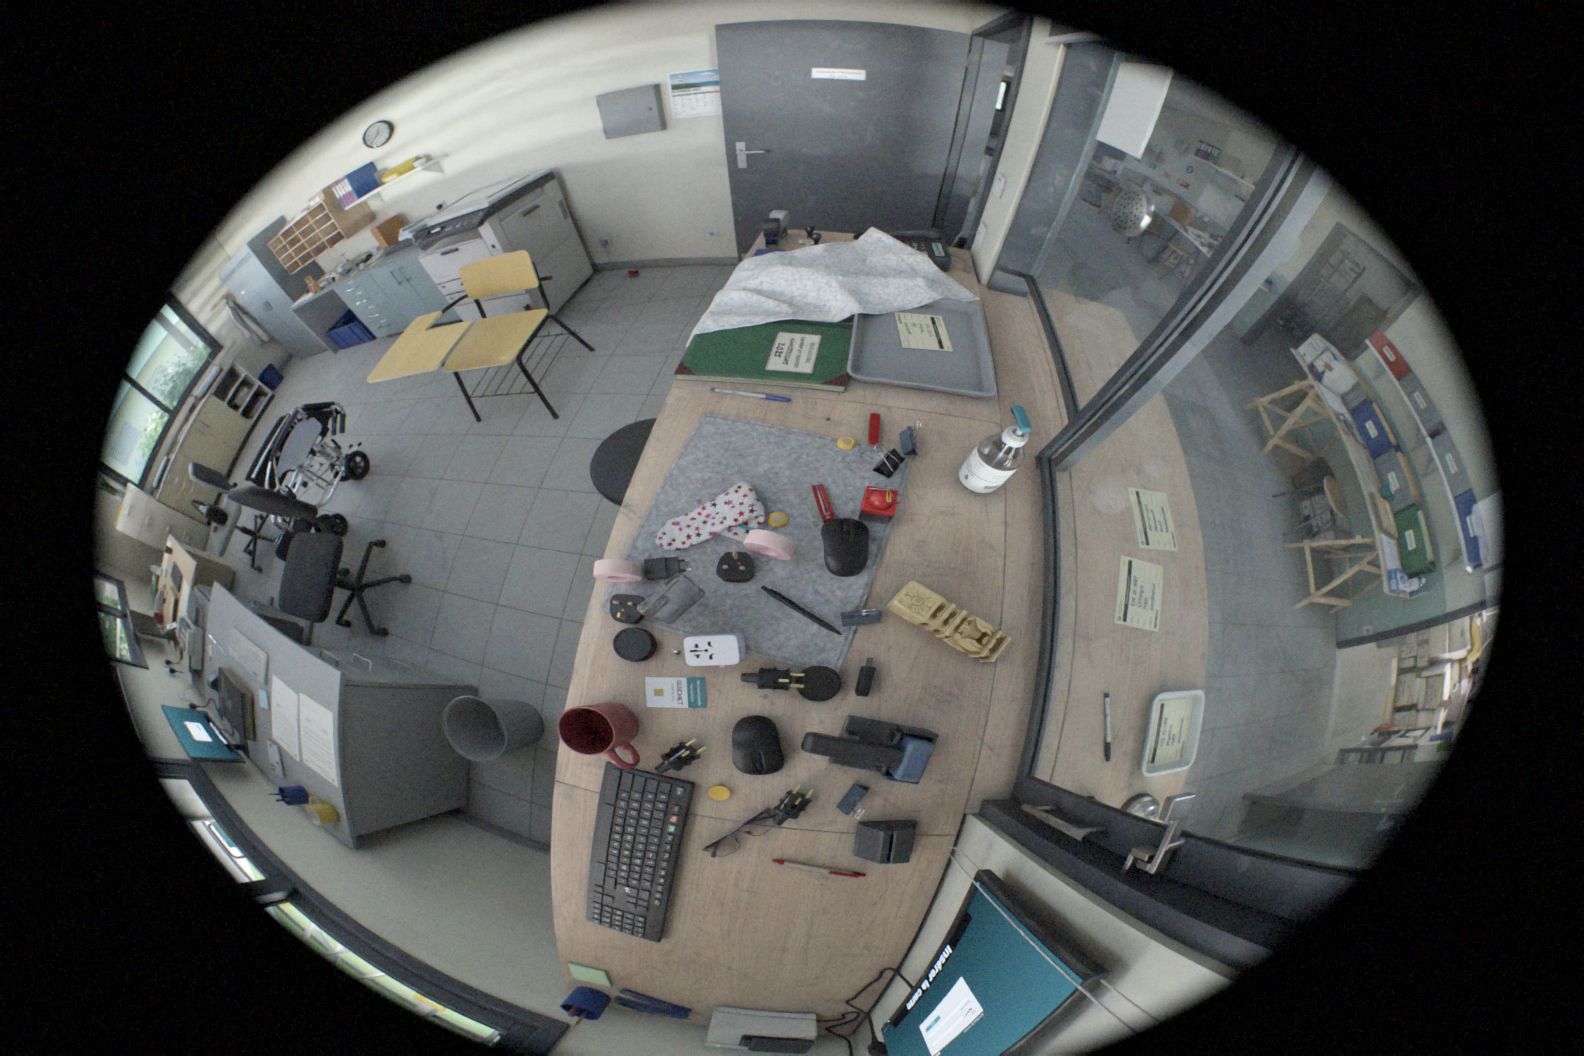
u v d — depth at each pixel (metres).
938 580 0.683
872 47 0.502
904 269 0.970
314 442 1.439
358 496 1.767
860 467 0.748
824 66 0.672
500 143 1.039
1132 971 0.087
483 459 1.821
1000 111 4.628
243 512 1.758
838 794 0.565
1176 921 0.111
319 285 1.438
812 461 0.752
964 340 0.873
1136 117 0.194
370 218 1.258
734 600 0.667
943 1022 0.155
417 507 1.735
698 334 0.848
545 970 0.402
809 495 0.729
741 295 0.901
